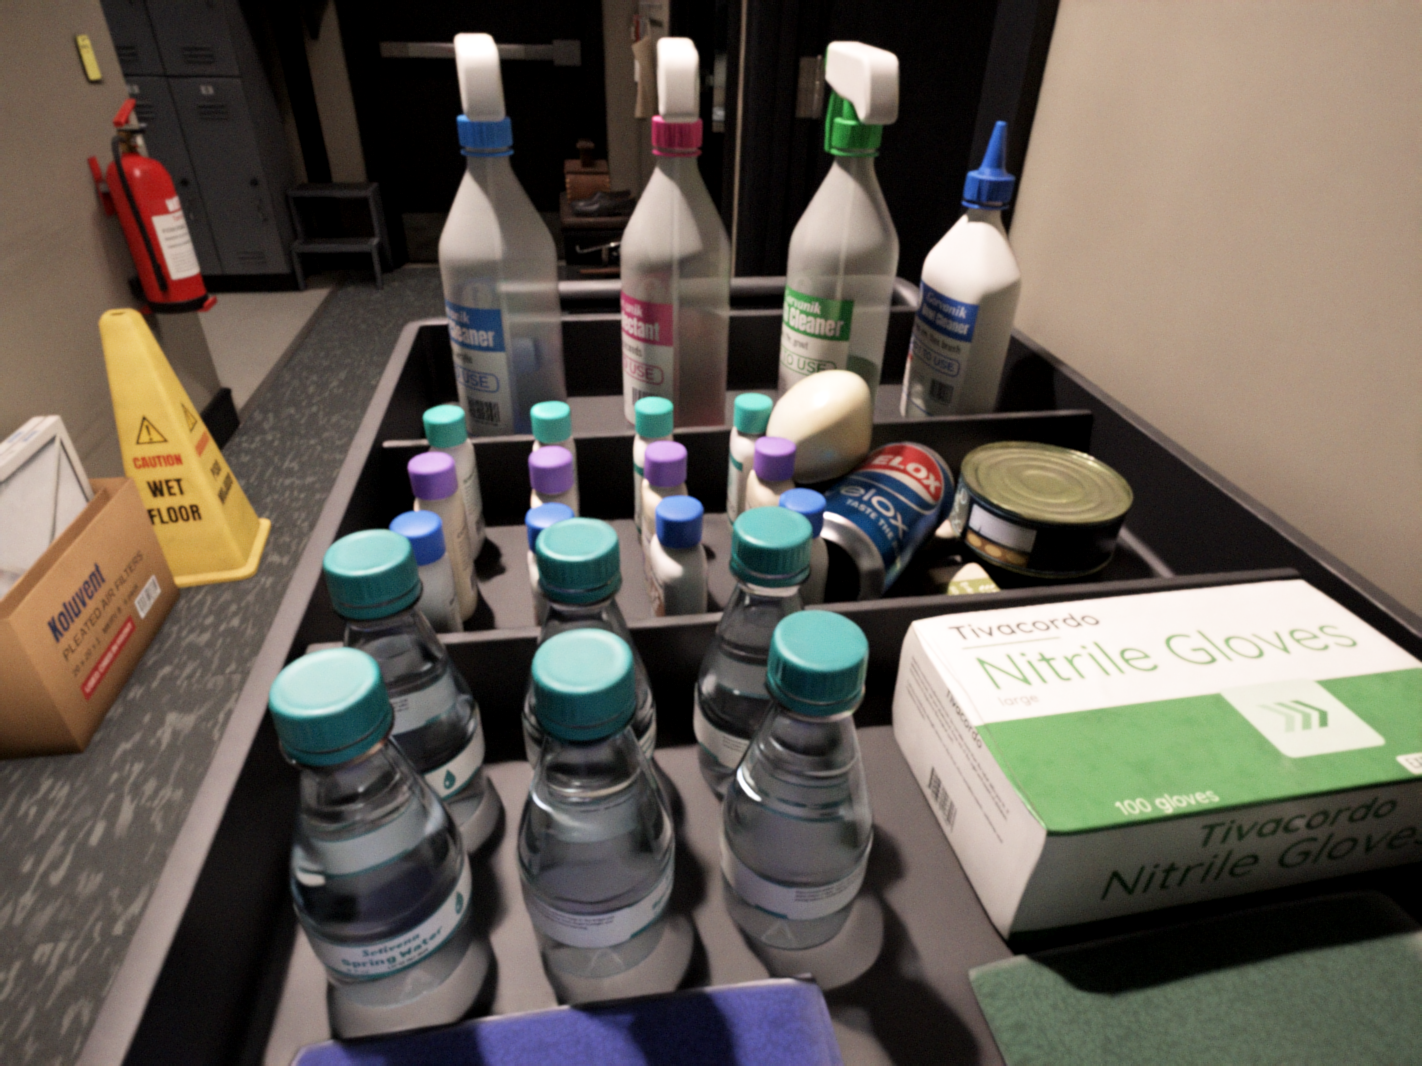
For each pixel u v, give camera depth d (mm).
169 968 235
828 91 1696
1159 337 588
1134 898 308
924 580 496
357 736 236
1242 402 519
